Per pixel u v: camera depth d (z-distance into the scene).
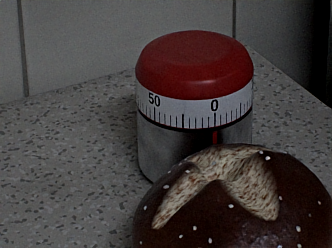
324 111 0.571
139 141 0.510
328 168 0.520
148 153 0.502
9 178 0.518
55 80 0.609
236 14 0.659
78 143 0.547
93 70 0.619
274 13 0.673
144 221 0.426
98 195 0.503
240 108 0.488
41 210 0.492
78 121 0.567
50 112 0.577
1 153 0.539
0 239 0.472
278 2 0.671
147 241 0.420
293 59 0.697
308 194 0.424
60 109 0.580
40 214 0.489
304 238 0.413
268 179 0.421
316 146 0.539
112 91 0.597
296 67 0.701
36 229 0.479
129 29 0.621
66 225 0.481
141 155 0.511
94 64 0.618
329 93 0.636
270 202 0.416
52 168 0.525
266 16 0.670
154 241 0.418
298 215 0.415
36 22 0.587
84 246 0.466
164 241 0.415
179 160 0.491
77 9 0.597
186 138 0.485
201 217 0.413
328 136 0.547
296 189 0.422
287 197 0.417
